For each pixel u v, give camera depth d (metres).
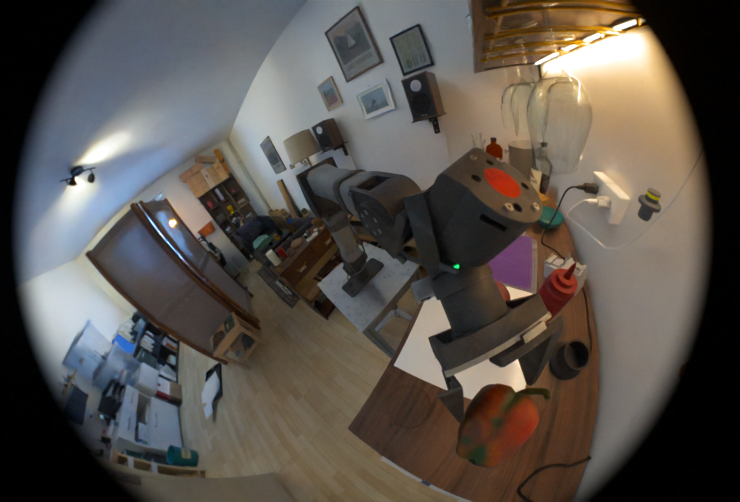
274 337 1.438
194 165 2.077
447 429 0.162
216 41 0.522
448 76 0.643
